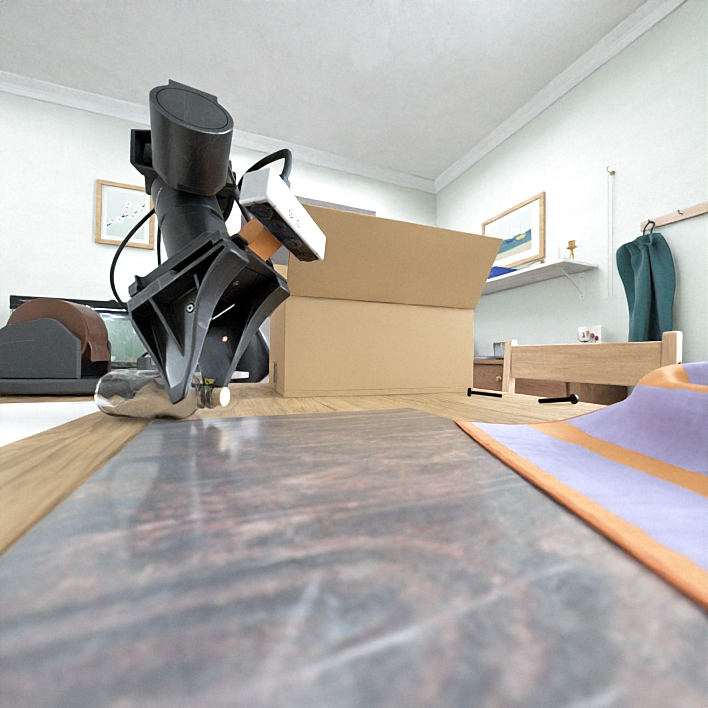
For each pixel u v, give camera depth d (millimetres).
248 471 140
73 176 1935
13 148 1830
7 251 1820
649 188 1425
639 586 71
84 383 389
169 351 242
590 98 1665
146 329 245
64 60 1695
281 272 644
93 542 85
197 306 227
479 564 78
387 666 52
